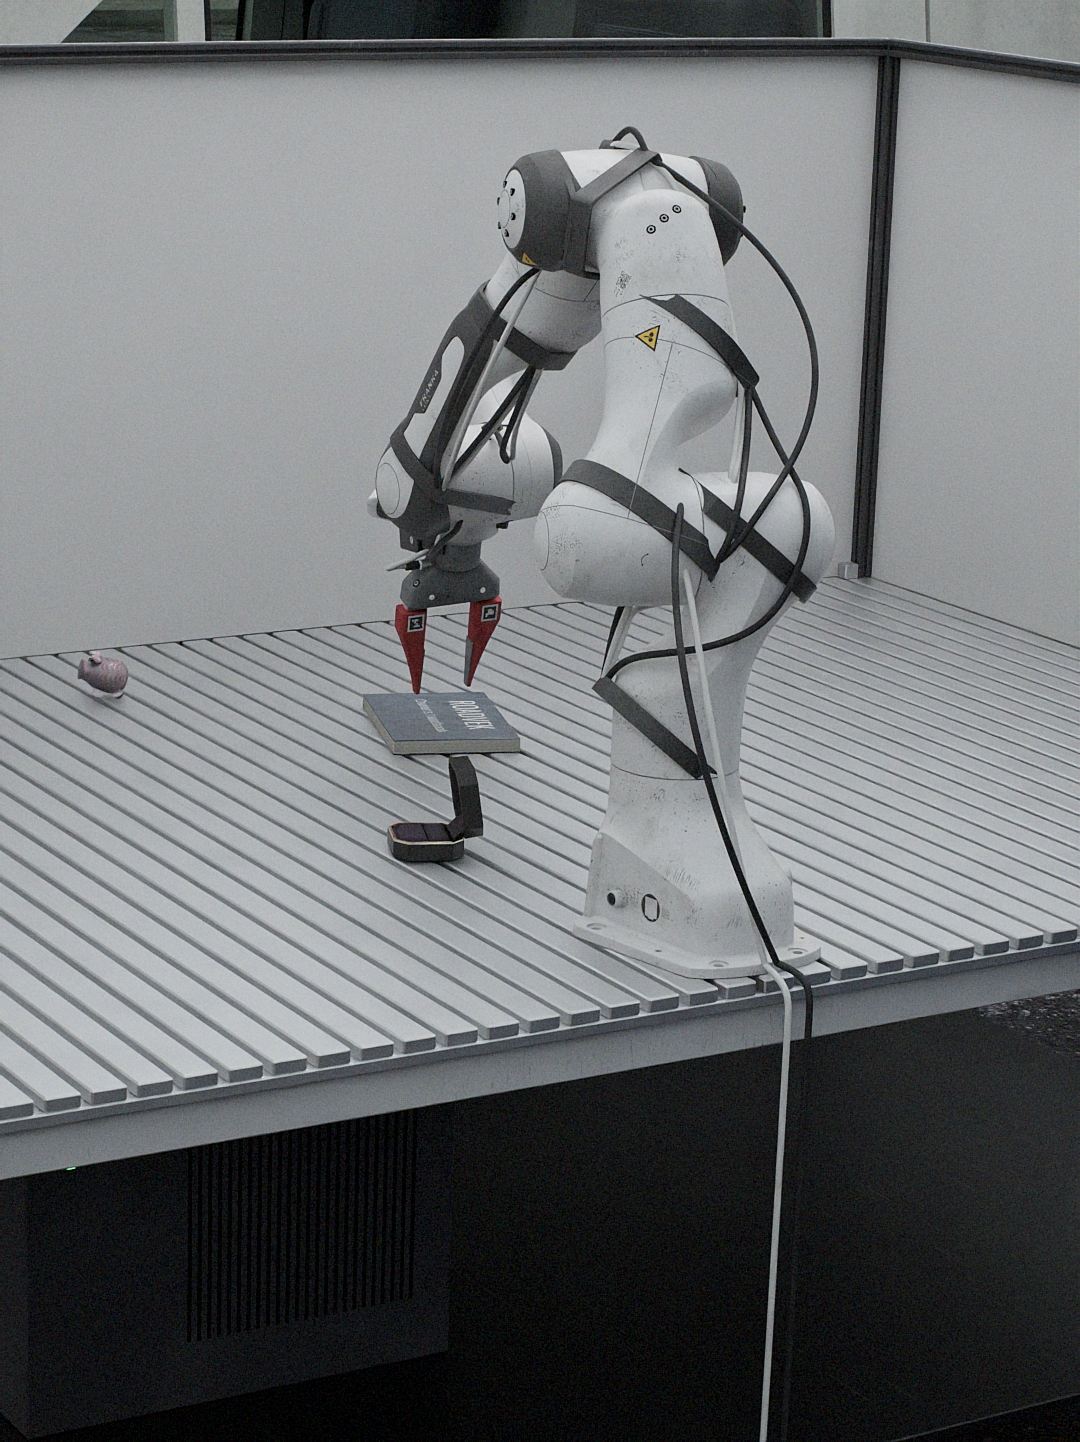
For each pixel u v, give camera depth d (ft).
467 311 10.935
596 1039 9.593
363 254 13.349
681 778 9.974
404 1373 11.031
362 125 13.218
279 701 12.533
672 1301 11.632
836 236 14.438
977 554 14.234
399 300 13.474
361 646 13.362
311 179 13.163
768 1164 12.826
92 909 10.236
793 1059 13.897
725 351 9.955
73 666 12.975
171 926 10.084
